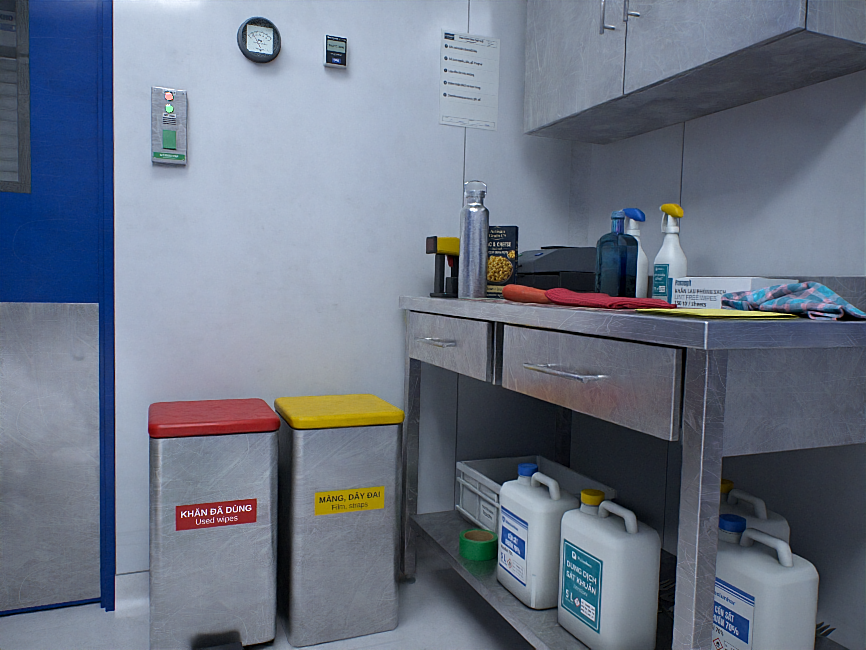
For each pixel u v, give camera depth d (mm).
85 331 1858
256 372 1992
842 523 1481
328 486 1718
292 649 1714
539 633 1399
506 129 2250
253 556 1657
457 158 2190
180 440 1572
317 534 1716
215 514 1615
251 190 1949
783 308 1146
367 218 2088
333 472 1721
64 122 1804
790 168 1601
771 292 1236
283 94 1964
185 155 1854
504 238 1905
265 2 1927
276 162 1971
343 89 2031
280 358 2016
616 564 1288
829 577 1509
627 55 1662
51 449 1847
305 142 1999
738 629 1200
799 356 1024
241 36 1878
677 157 1946
